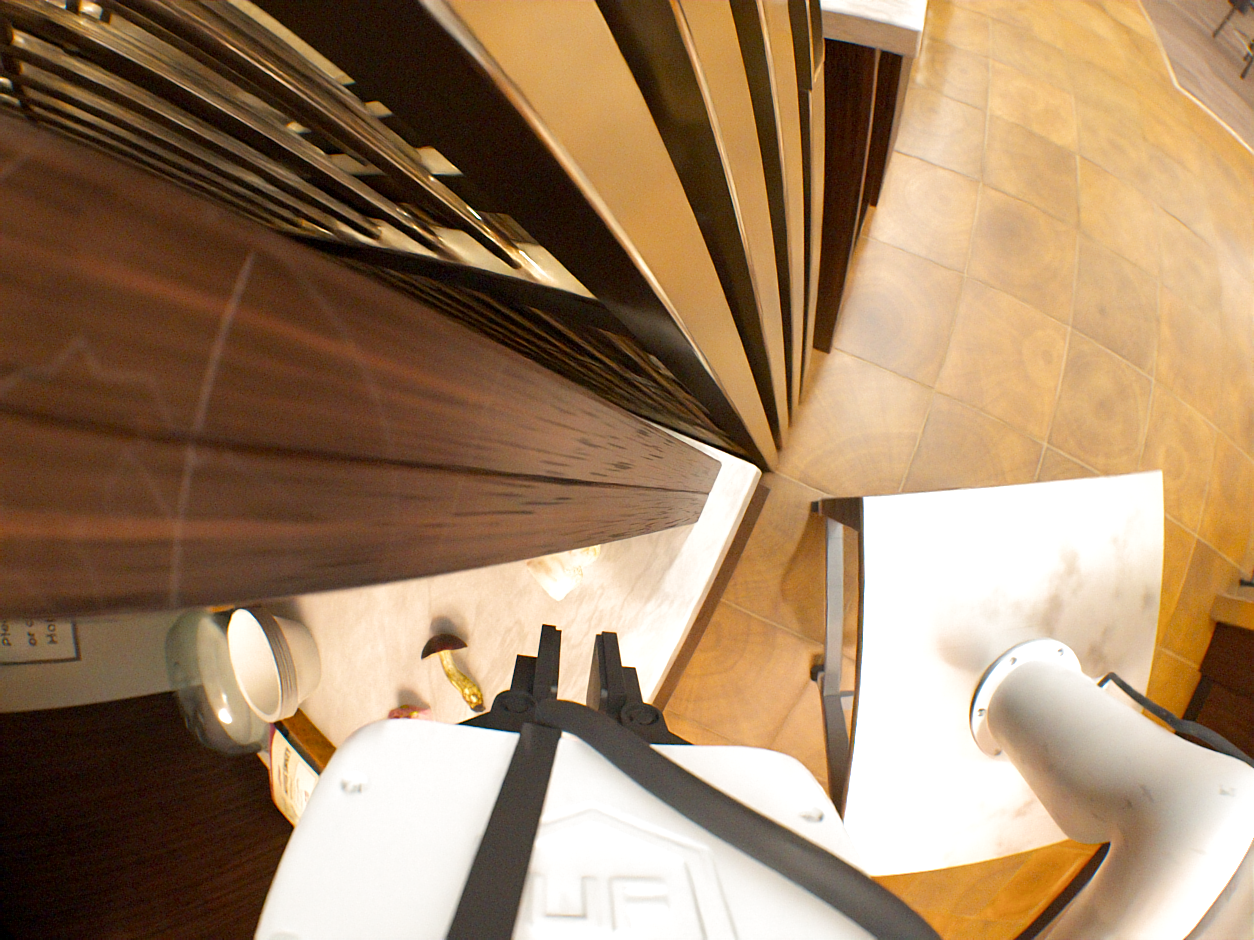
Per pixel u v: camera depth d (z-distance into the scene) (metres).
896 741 0.347
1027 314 0.878
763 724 1.003
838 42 0.231
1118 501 0.295
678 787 0.064
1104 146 0.764
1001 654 0.324
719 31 0.094
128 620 0.344
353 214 0.225
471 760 0.073
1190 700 0.561
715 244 0.203
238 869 0.253
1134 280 0.753
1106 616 0.287
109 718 0.284
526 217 0.108
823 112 0.228
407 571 0.066
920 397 0.963
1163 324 0.715
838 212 0.452
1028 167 0.872
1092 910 0.075
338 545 0.052
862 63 0.240
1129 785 0.111
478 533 0.081
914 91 0.991
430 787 0.063
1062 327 0.842
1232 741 0.303
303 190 0.188
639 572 0.291
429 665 0.338
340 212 0.216
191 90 0.079
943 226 0.960
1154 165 0.686
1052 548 0.318
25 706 0.161
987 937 0.649
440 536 0.071
